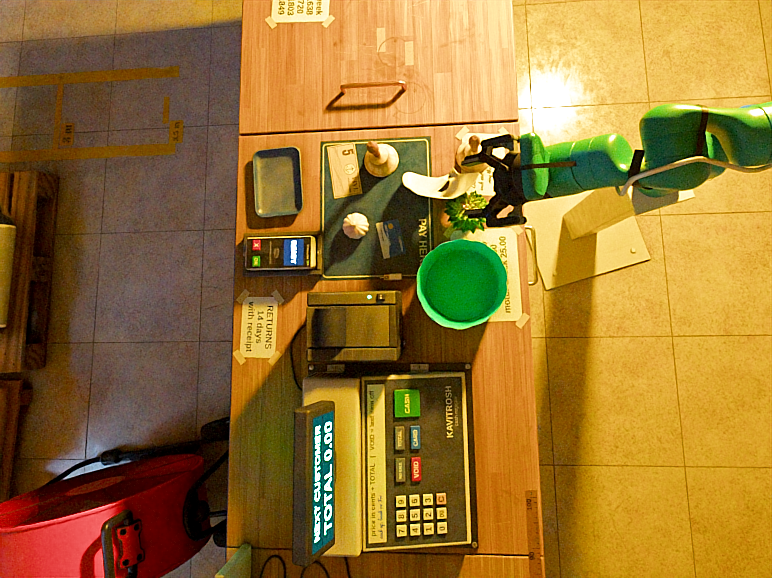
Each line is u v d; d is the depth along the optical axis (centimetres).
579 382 211.1
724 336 208.2
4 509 184.6
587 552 201.4
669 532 199.6
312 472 105.6
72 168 248.7
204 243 236.3
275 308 135.3
